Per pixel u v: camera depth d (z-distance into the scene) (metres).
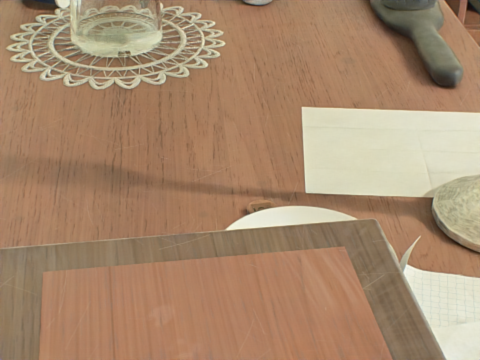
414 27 0.815
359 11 0.887
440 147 0.662
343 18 0.871
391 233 0.569
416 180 0.623
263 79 0.754
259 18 0.867
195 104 0.713
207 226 0.572
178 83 0.744
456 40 0.831
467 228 0.560
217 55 0.790
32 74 0.753
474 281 0.527
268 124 0.687
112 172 0.624
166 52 0.796
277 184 0.615
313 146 0.660
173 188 0.608
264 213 0.544
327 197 0.603
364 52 0.804
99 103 0.711
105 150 0.649
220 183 0.615
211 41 0.816
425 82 0.755
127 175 0.621
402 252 0.552
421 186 0.616
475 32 2.382
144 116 0.694
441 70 0.740
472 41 0.830
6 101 0.711
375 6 0.870
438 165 0.640
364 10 0.890
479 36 2.390
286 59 0.788
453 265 0.542
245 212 0.586
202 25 0.849
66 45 0.804
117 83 0.740
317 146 0.660
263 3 0.892
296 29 0.846
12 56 0.782
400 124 0.691
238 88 0.738
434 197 0.593
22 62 0.773
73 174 0.621
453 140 0.671
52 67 0.764
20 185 0.608
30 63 0.769
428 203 0.599
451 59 0.752
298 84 0.747
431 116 0.703
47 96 0.720
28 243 0.553
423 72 0.771
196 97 0.723
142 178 0.618
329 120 0.694
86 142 0.659
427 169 0.635
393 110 0.710
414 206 0.596
